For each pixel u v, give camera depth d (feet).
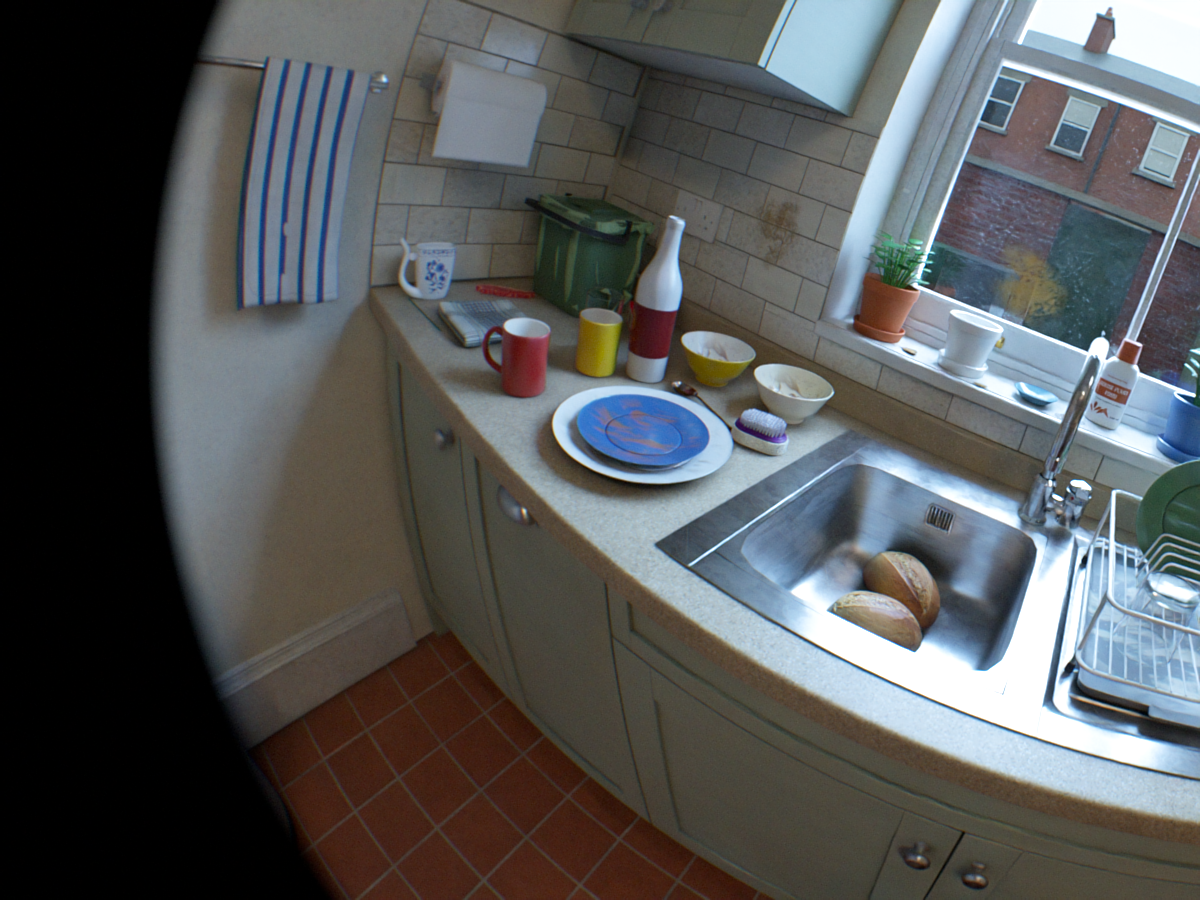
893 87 3.096
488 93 1.634
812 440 2.752
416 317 1.486
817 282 3.265
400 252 1.507
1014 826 1.459
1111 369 3.437
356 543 1.236
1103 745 1.480
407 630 1.566
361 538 1.288
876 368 3.304
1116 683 1.823
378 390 1.482
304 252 0.726
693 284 3.335
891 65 3.077
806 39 2.338
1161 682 1.905
